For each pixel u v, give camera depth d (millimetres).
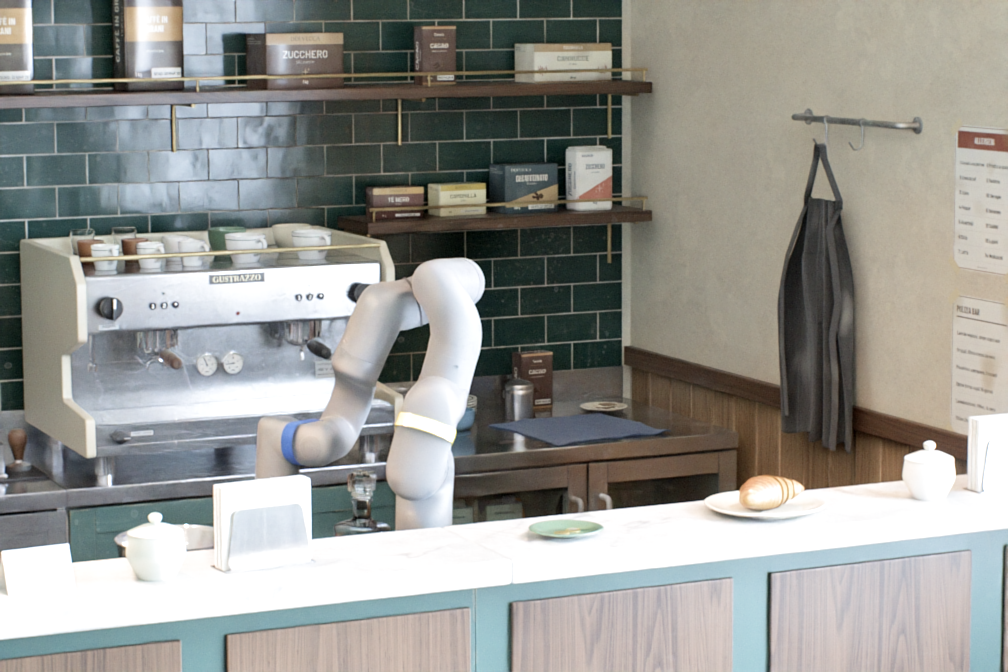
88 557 5474
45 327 5729
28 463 5643
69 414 5578
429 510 4238
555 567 3869
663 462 6035
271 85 6000
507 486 5872
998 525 4202
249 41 6077
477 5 6373
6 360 5975
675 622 4118
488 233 6453
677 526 4069
